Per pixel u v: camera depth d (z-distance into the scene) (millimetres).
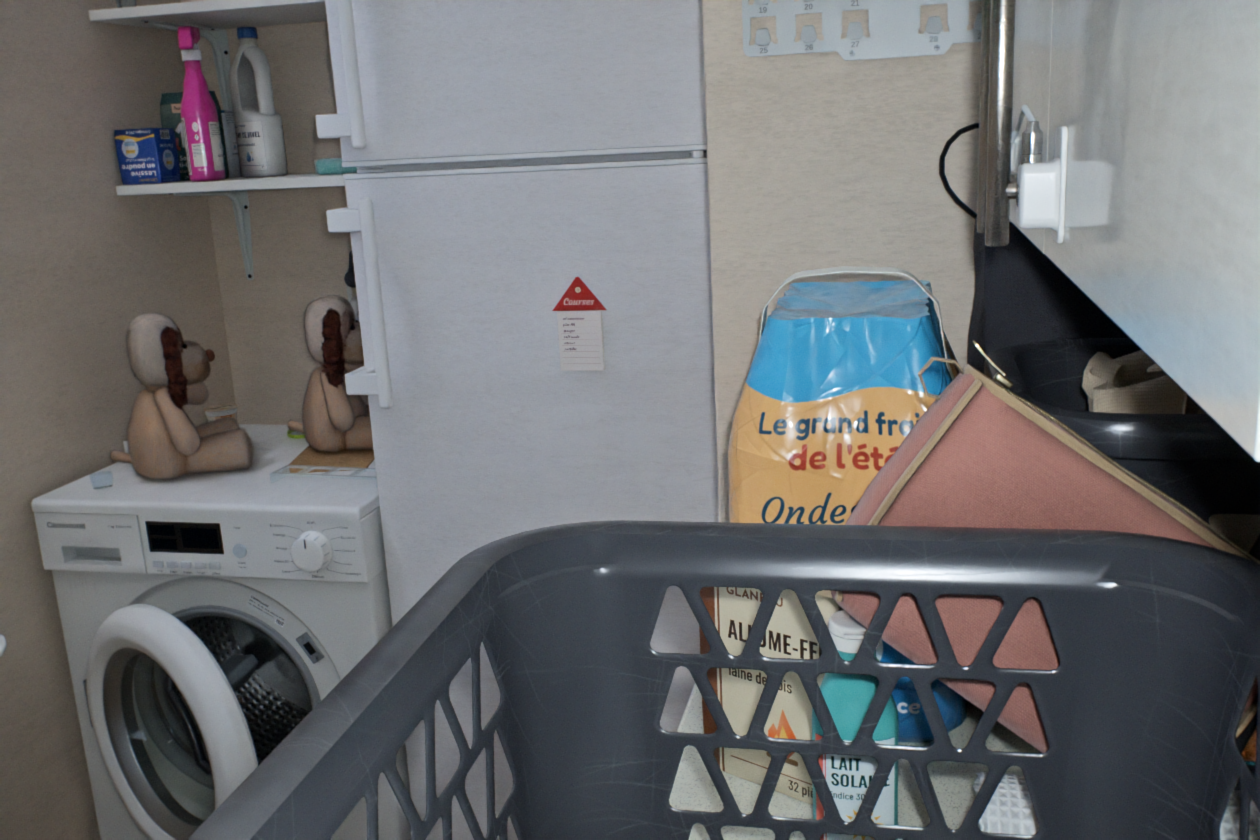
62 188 2059
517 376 1737
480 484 1797
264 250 2488
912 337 907
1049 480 698
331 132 1665
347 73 1634
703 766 953
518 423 1756
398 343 1774
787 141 1204
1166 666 628
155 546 1919
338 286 2470
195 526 1892
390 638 561
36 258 1998
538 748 690
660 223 1636
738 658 695
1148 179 399
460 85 1648
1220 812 579
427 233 1716
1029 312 1048
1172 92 364
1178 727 623
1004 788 772
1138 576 637
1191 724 615
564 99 1619
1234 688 576
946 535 663
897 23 1147
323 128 1666
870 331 921
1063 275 1036
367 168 1775
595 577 704
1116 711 649
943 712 956
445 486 1814
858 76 1172
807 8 1162
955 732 985
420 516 1840
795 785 896
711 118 1215
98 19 2115
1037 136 610
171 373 1926
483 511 1808
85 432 2121
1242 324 287
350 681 518
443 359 1761
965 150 1167
